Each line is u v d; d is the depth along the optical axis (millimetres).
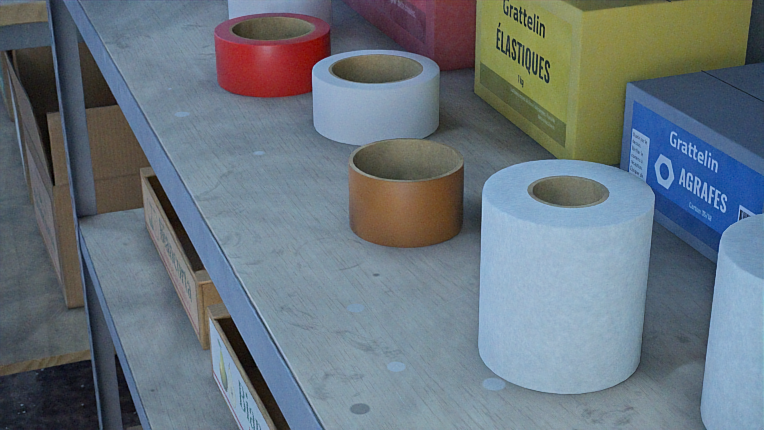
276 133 1076
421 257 860
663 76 988
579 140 986
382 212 866
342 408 693
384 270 843
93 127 2298
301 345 755
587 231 661
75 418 2450
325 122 1060
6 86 3324
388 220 867
